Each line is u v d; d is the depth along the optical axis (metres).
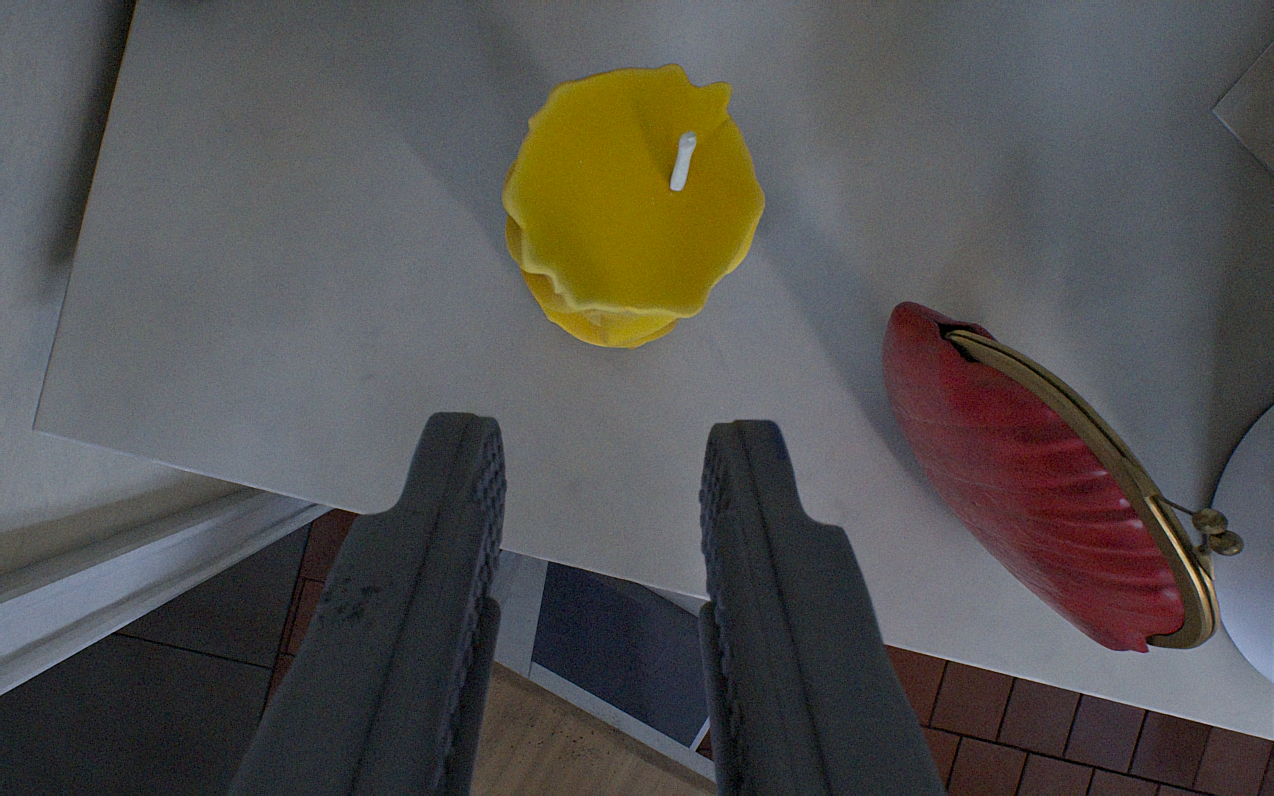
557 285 0.140
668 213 0.140
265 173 0.278
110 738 1.146
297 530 1.150
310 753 0.056
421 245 0.283
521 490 0.291
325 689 0.061
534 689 0.368
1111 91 0.300
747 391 0.296
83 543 0.378
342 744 0.057
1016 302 0.302
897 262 0.297
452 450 0.091
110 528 0.398
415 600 0.071
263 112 0.276
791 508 0.084
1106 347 0.306
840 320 0.297
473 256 0.285
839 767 0.057
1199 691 0.317
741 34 0.288
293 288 0.281
